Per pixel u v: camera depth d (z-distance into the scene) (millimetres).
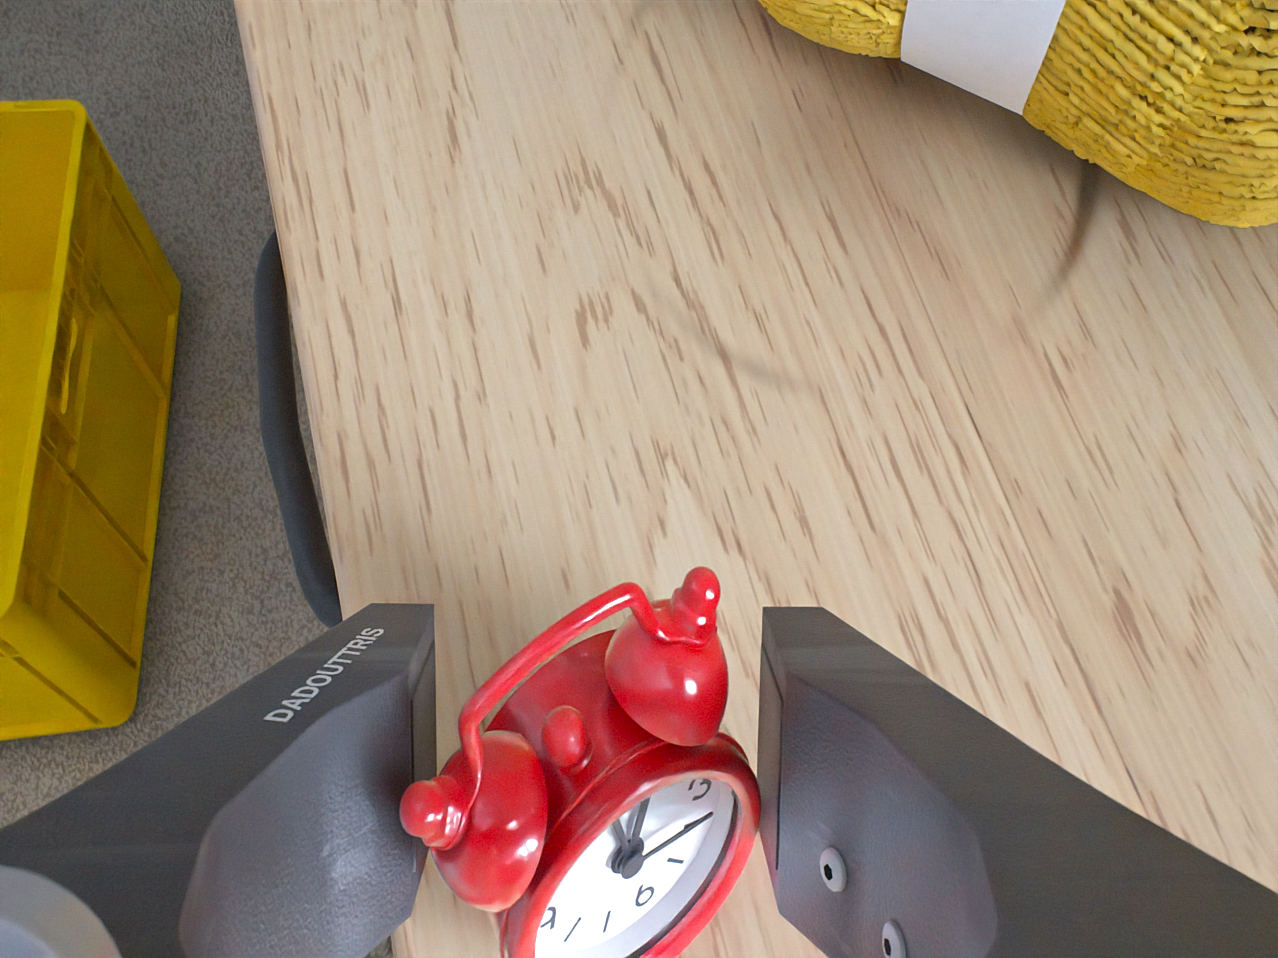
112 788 100
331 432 190
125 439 1180
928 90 218
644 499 185
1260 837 165
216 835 96
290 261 203
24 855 91
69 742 1144
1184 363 195
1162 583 179
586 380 194
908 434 190
